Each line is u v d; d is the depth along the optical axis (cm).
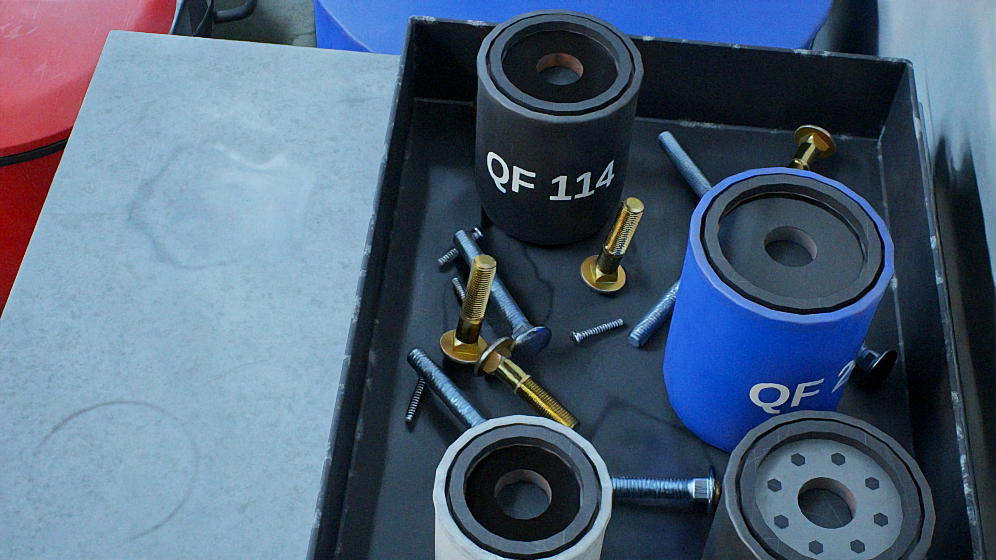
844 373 61.6
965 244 76.1
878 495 54.1
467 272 71.8
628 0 95.0
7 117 102.6
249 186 75.2
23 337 68.6
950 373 62.1
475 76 77.8
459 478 54.9
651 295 71.4
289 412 66.6
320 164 76.4
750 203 60.9
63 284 70.7
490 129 68.0
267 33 174.1
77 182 74.9
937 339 64.4
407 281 71.3
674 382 64.6
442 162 76.4
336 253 72.6
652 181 76.2
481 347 68.3
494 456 56.1
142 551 61.8
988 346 70.8
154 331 69.1
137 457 64.7
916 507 53.2
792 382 60.0
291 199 74.8
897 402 68.0
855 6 109.6
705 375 61.8
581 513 54.2
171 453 64.9
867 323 59.3
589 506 54.4
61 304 69.9
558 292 71.3
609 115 65.7
